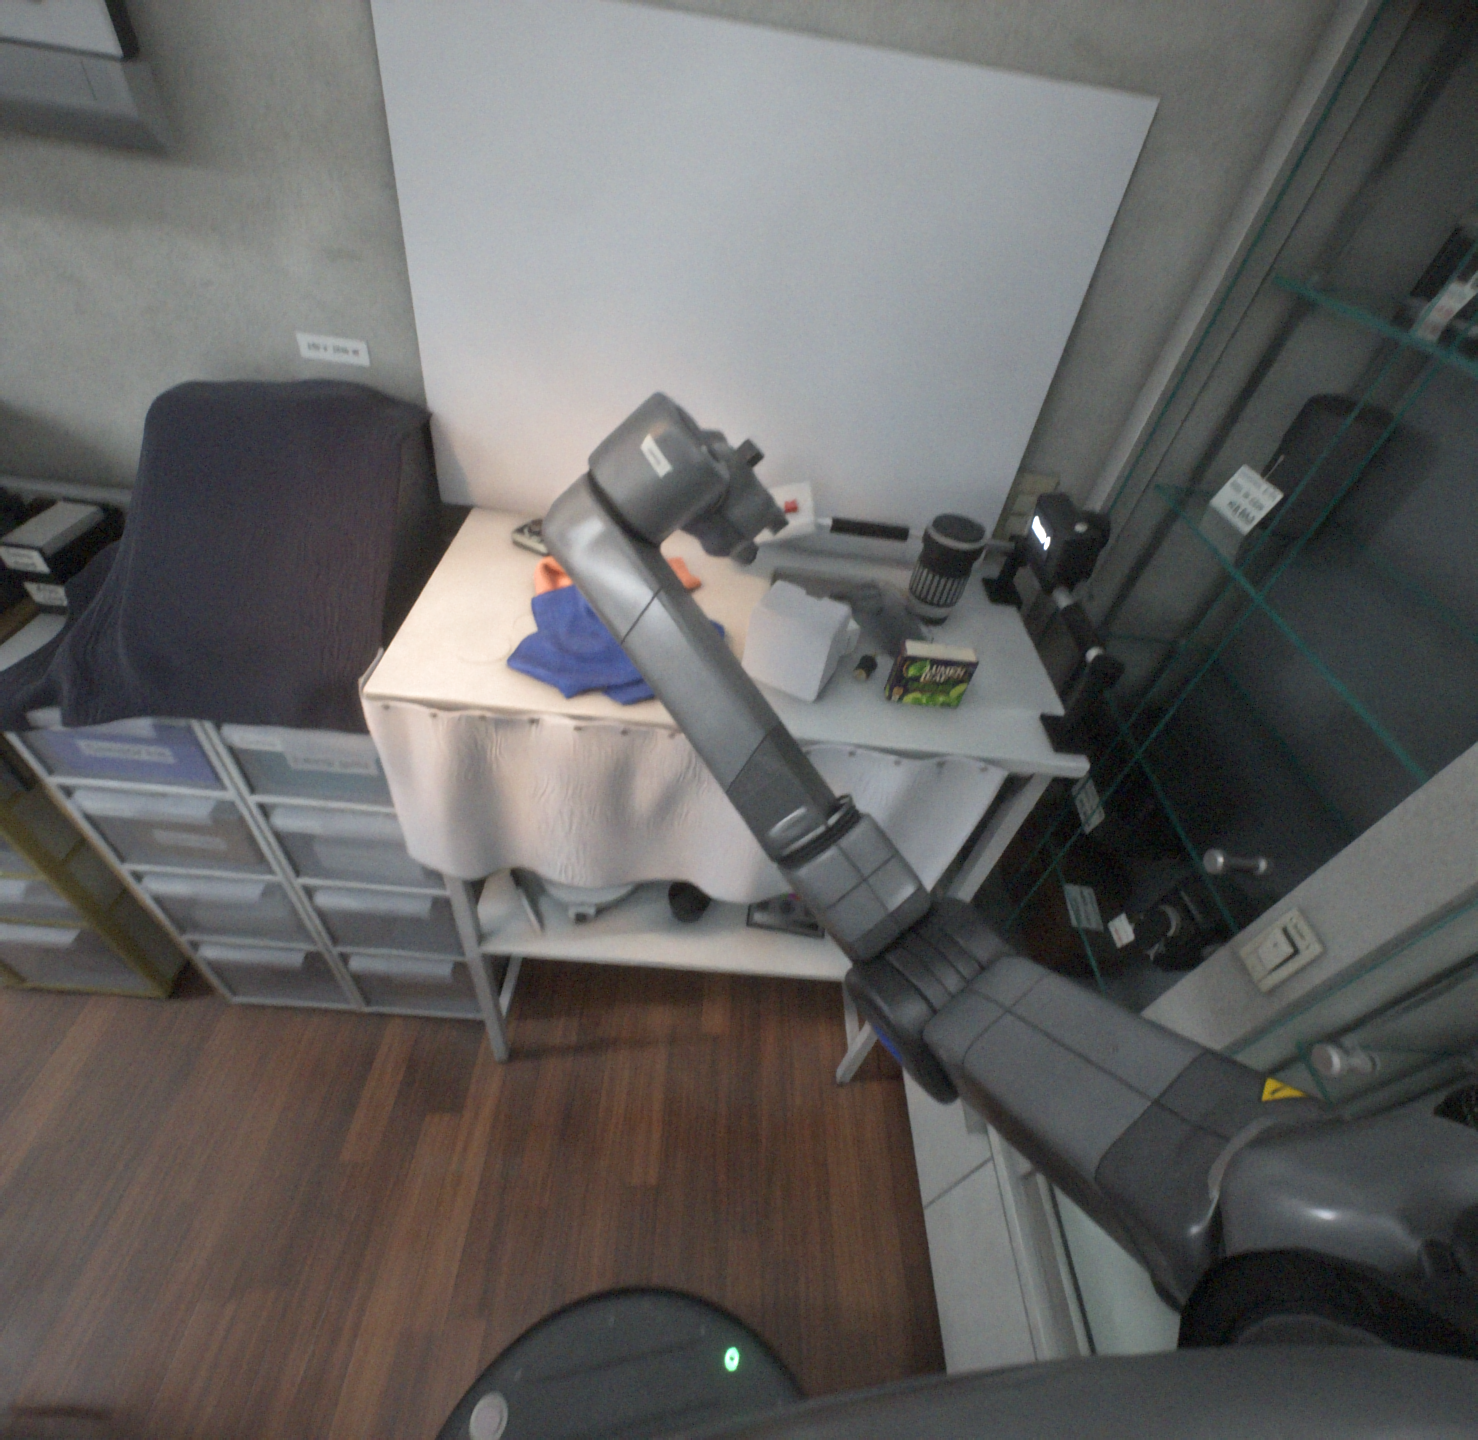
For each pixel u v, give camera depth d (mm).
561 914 1200
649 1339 1004
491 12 693
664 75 722
